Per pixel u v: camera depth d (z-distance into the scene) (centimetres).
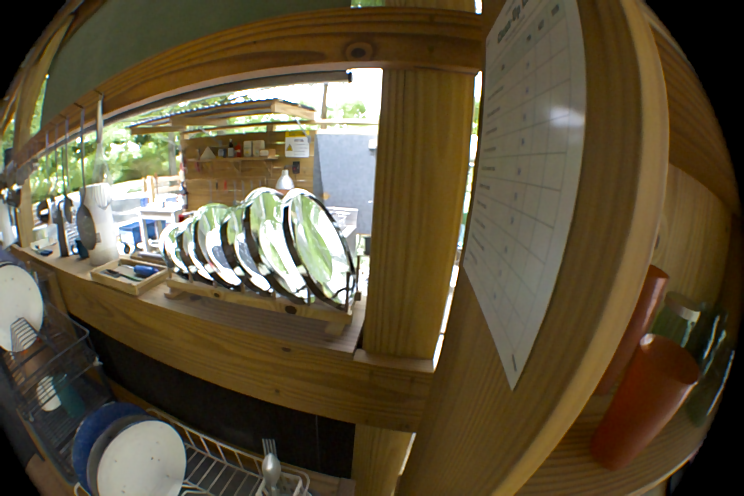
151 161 3293.7
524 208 15.6
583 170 9.2
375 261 44.8
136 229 414.5
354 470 67.7
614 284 7.2
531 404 11.3
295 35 31.4
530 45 12.8
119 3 49.8
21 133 68.5
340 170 291.6
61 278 69.4
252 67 34.2
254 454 60.2
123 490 29.4
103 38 56.1
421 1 29.2
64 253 78.0
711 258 22.9
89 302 66.6
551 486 16.1
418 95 34.8
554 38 9.5
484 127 26.5
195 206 347.1
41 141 51.2
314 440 84.2
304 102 2770.5
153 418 43.2
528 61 13.6
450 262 42.2
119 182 2985.5
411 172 38.9
